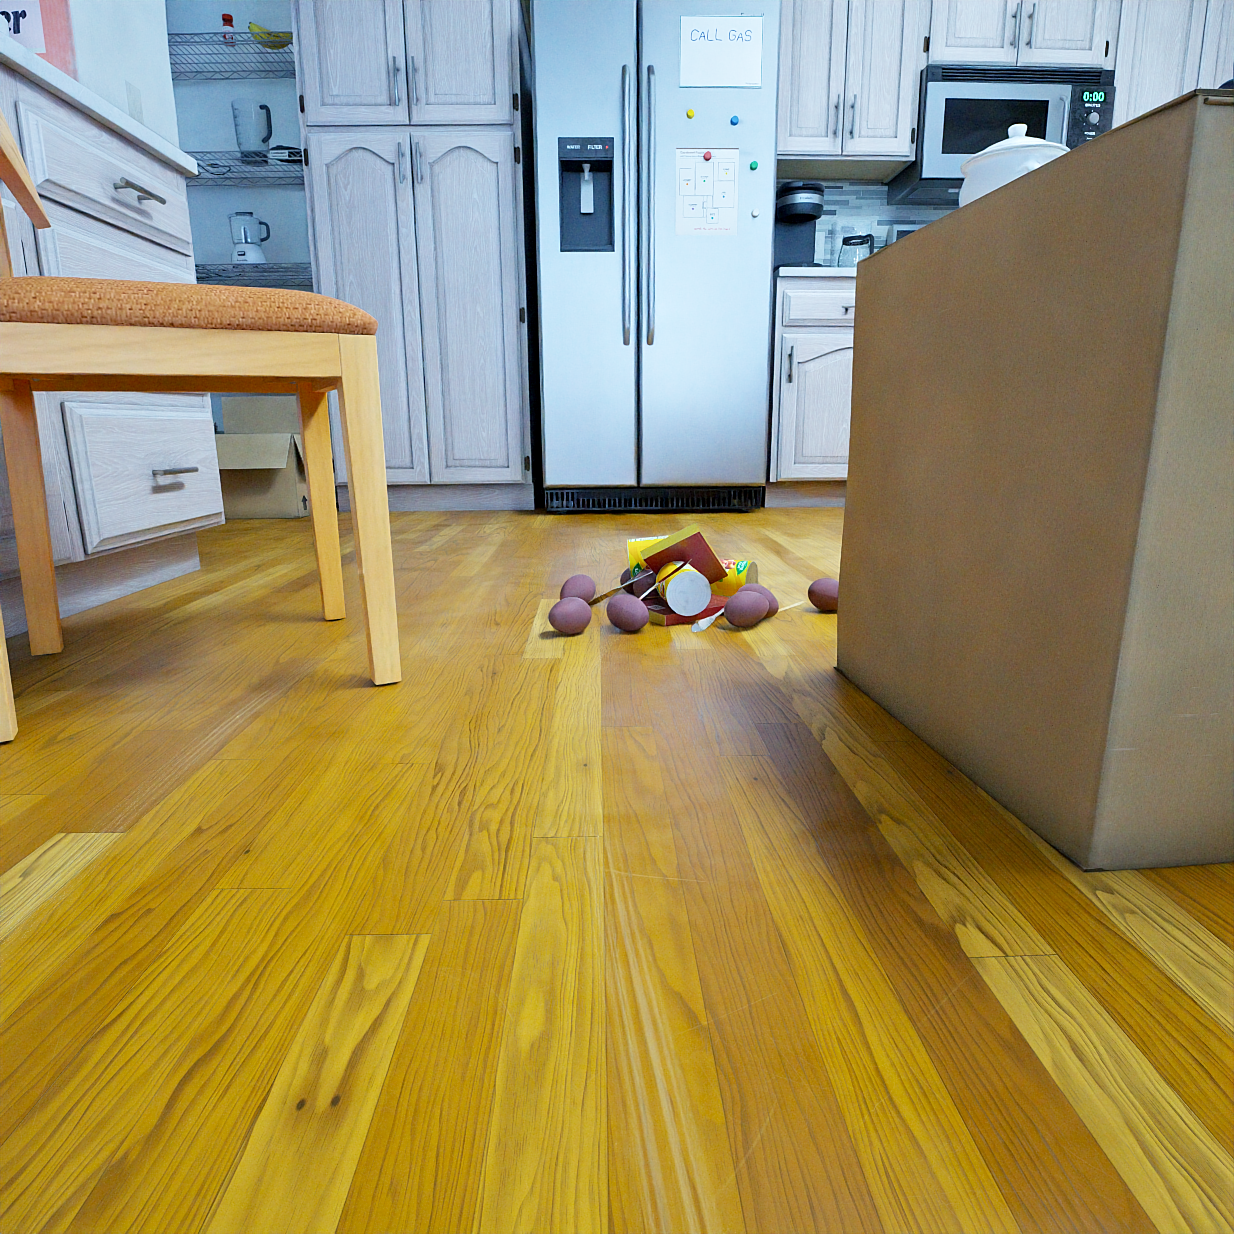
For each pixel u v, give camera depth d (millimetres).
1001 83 2967
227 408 3133
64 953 488
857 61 2991
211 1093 384
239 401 3129
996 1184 334
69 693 982
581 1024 430
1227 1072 389
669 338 2763
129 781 732
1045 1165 342
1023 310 617
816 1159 347
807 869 580
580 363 2776
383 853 606
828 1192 332
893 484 858
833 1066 399
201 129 3294
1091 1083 385
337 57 2696
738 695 959
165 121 1566
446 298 2895
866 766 755
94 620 1367
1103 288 529
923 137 3021
